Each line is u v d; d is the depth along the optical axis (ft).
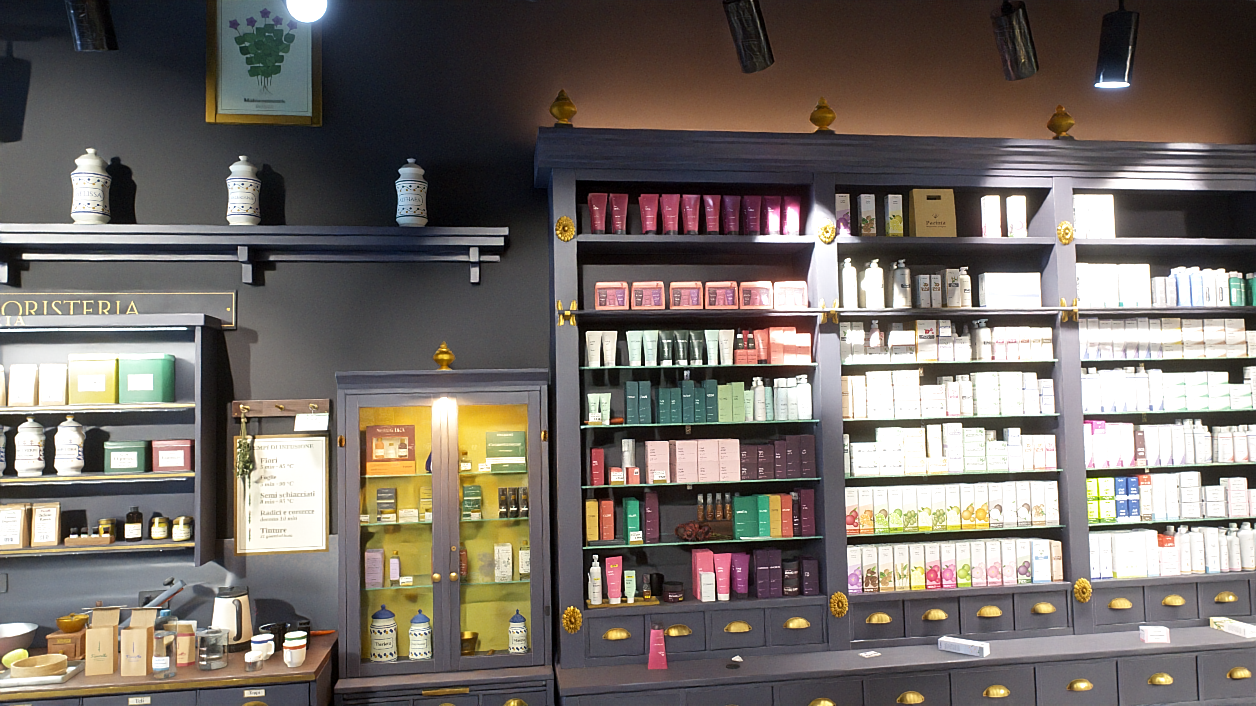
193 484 12.475
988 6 14.762
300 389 12.805
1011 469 13.258
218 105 12.805
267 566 12.548
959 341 13.202
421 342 13.095
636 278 13.432
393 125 13.208
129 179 12.618
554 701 13.094
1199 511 13.682
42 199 12.433
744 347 12.869
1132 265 13.666
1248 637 12.755
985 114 14.646
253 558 12.526
